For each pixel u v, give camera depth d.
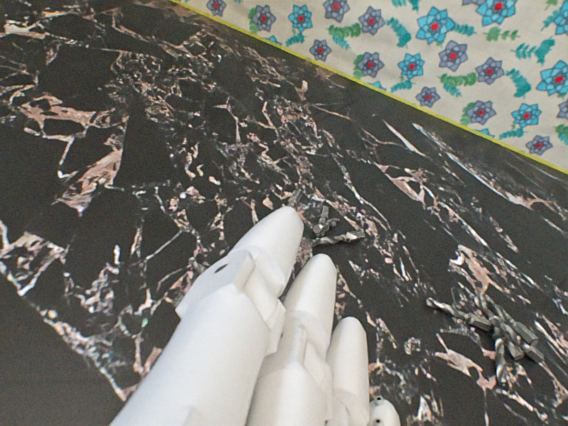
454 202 0.336
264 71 0.434
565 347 0.236
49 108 0.256
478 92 0.472
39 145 0.225
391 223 0.280
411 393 0.177
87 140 0.243
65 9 0.391
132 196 0.218
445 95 0.487
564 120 0.460
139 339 0.157
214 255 0.203
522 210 0.368
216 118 0.317
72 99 0.272
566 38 0.411
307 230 0.243
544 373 0.213
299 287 0.088
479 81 0.464
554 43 0.417
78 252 0.179
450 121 0.505
